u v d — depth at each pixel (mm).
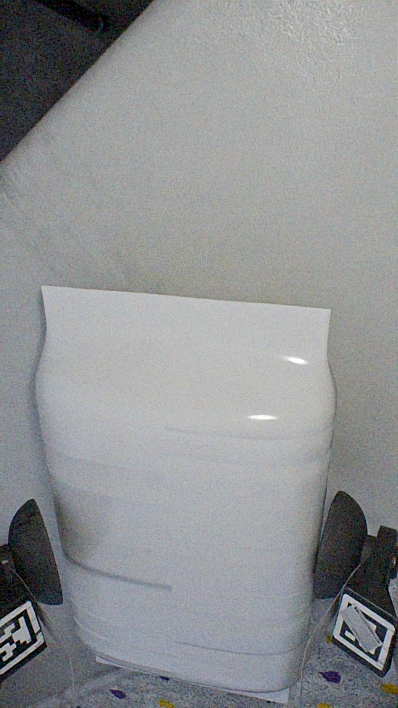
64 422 205
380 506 252
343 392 228
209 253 211
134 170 202
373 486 248
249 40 175
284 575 217
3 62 918
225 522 207
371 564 202
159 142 195
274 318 188
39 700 397
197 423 190
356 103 177
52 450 216
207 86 184
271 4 169
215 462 195
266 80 179
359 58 171
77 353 206
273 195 196
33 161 209
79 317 205
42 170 209
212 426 189
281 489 197
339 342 218
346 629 197
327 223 197
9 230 224
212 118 188
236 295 217
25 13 876
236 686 251
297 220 199
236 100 184
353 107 178
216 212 203
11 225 222
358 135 182
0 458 287
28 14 876
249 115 185
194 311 194
